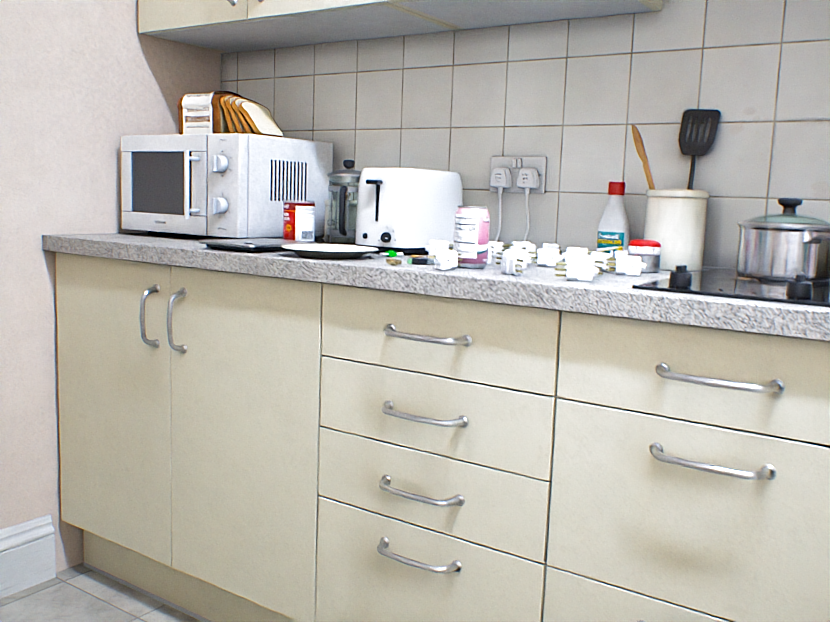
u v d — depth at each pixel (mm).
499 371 1378
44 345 2101
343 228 1926
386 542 1544
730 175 1684
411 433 1494
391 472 1528
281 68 2347
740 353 1156
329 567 1638
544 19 1863
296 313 1627
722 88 1678
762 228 1430
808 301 1124
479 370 1400
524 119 1934
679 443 1217
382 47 2144
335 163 2267
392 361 1503
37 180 2038
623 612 1291
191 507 1863
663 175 1762
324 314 1586
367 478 1562
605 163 1832
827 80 1569
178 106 2204
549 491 1353
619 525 1282
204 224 2022
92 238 1988
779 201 1469
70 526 2219
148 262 1835
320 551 1648
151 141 2107
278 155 2041
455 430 1439
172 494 1897
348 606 1619
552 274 1461
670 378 1174
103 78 2161
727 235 1698
